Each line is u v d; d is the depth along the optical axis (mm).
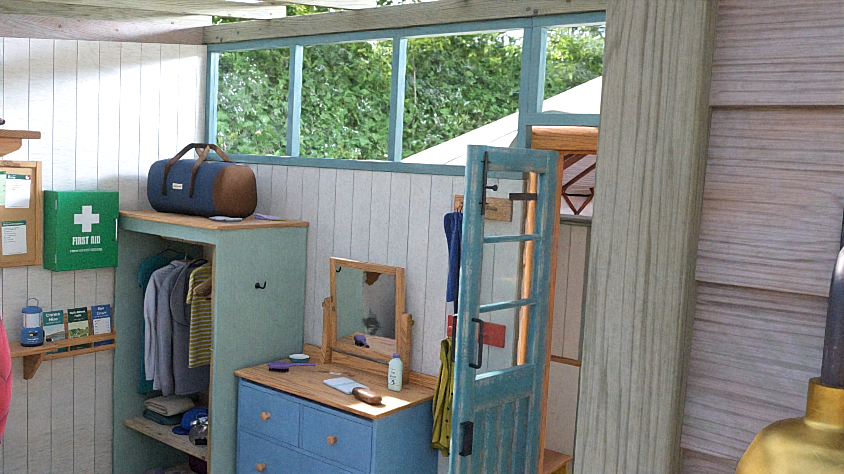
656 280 530
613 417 554
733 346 529
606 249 552
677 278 522
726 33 521
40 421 3530
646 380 538
